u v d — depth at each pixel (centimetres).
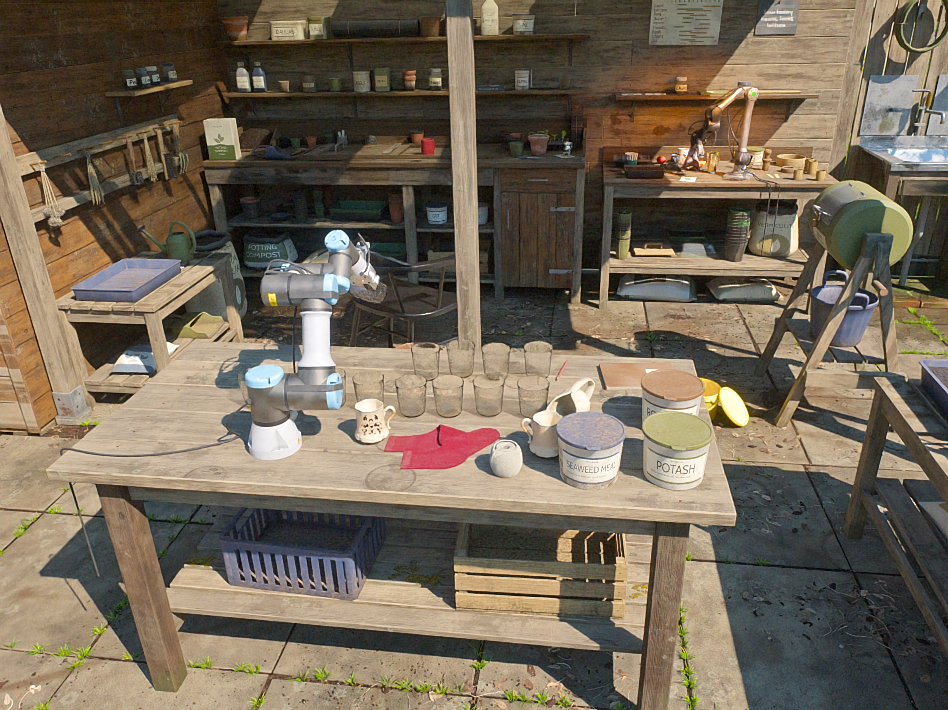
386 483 170.1
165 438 190.4
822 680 212.2
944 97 462.7
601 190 508.0
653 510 159.4
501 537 233.9
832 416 344.8
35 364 341.6
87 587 254.0
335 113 511.0
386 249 514.1
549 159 451.4
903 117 470.6
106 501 186.1
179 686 215.0
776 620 233.1
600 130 491.5
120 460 181.6
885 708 203.3
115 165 394.2
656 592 174.1
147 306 337.5
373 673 218.2
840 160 487.3
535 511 163.8
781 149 477.8
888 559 257.1
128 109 403.5
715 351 410.8
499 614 206.6
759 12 449.2
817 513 280.6
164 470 177.1
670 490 165.1
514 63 481.3
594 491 165.4
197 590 219.1
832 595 242.2
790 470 306.4
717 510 158.3
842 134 480.5
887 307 307.4
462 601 205.3
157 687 213.8
